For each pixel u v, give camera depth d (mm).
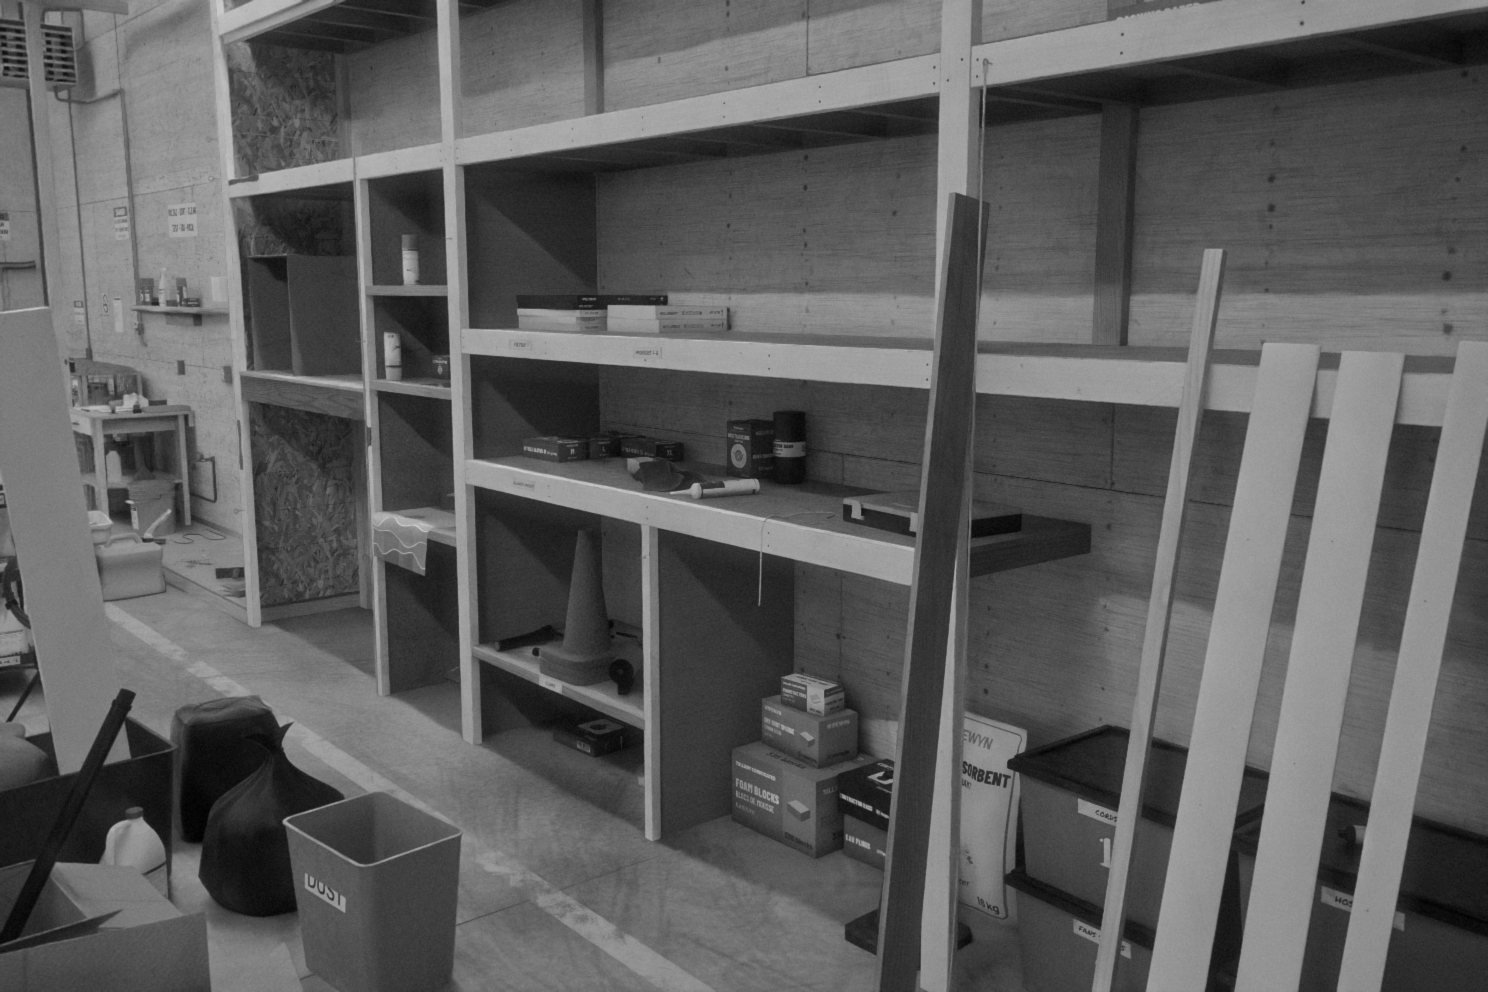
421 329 5663
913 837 2981
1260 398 2466
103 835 3833
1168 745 3344
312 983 3376
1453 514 2187
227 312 8300
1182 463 2572
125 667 6189
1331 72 2953
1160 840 2959
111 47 9947
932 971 3310
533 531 5263
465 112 6001
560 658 4587
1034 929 3277
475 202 4933
